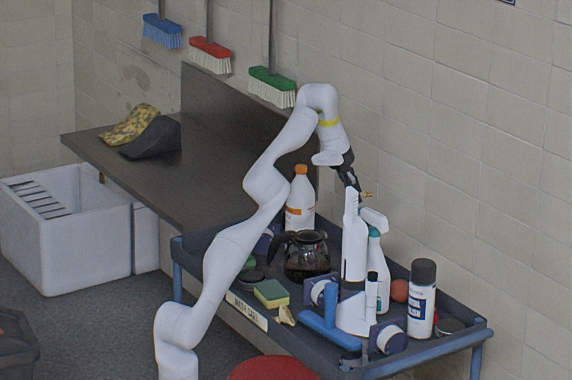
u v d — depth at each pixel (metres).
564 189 3.068
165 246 4.992
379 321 3.171
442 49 3.364
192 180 4.036
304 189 3.458
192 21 4.496
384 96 3.616
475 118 3.301
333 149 3.272
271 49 3.949
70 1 5.360
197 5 4.447
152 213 4.964
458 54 3.313
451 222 3.455
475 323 3.084
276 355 3.690
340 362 2.926
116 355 4.416
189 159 4.207
